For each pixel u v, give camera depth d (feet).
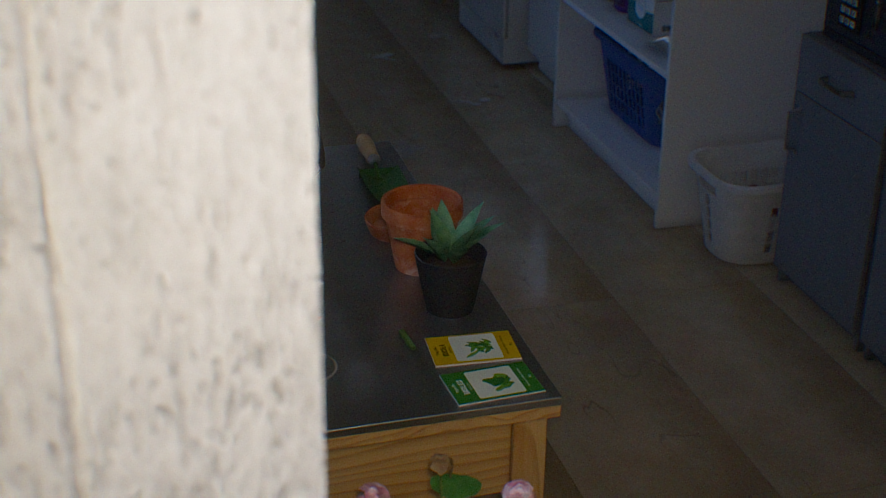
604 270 12.536
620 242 13.072
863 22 10.772
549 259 12.729
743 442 10.045
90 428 1.983
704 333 11.501
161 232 1.886
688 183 13.234
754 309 11.891
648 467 9.749
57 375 1.934
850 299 11.135
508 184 14.304
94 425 1.983
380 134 15.558
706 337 11.440
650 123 14.297
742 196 12.212
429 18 19.704
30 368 1.918
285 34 1.816
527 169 14.674
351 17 19.710
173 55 1.787
